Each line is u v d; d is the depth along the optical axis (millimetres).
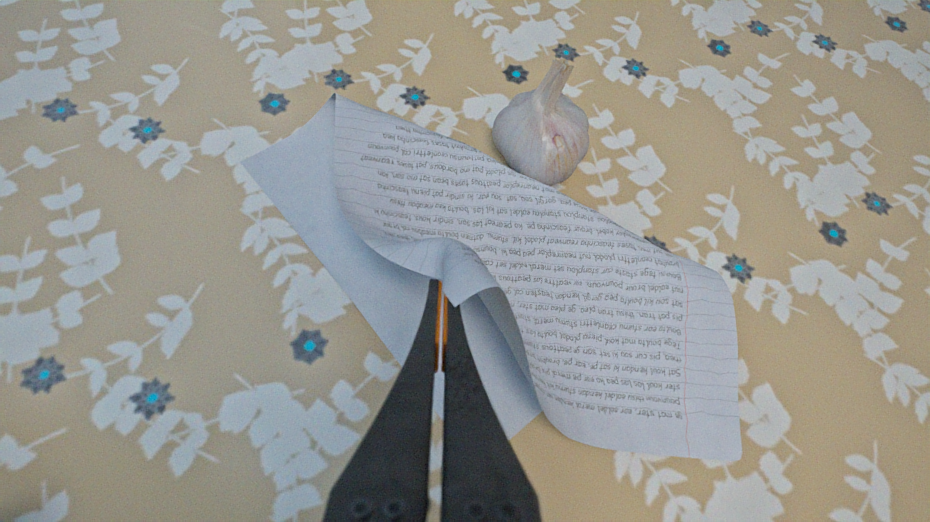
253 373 260
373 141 277
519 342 215
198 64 340
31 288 267
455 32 376
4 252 274
